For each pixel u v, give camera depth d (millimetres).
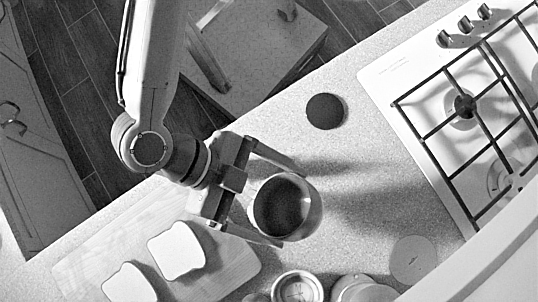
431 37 896
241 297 800
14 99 1354
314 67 1833
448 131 857
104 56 1843
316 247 819
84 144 1768
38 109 1578
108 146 1767
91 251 796
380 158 851
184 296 782
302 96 874
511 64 888
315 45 1649
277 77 1623
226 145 629
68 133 1777
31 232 970
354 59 889
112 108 1798
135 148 532
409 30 904
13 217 929
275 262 813
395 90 872
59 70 1832
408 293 287
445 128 858
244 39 1651
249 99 1606
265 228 742
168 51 524
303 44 1648
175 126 1784
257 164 848
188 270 781
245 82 1619
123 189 1734
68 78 1825
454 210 826
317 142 857
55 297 792
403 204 834
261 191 757
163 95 538
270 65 1631
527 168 799
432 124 859
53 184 1330
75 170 1618
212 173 607
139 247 799
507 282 203
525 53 894
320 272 810
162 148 550
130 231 805
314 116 860
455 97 868
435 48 891
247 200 835
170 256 785
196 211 609
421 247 816
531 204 261
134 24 510
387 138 859
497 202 826
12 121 1138
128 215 810
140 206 814
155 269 791
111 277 775
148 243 789
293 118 865
